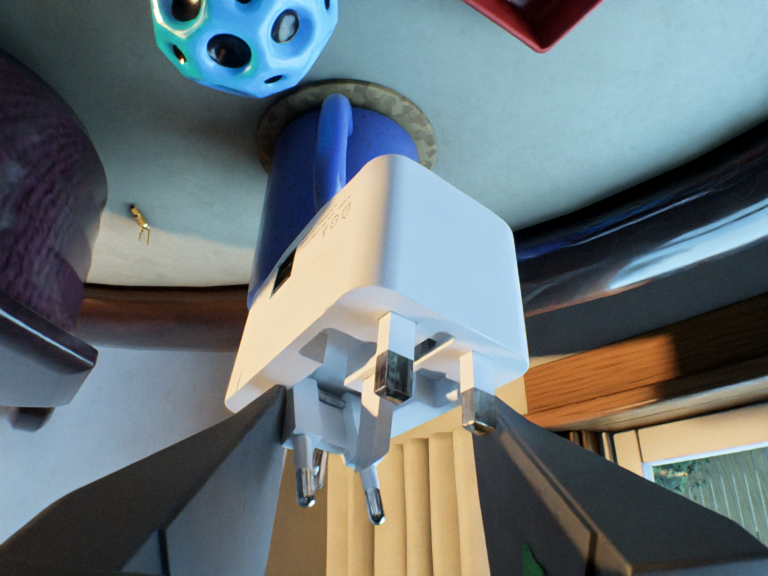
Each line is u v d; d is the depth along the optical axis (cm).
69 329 21.4
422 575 52.6
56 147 20.2
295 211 21.3
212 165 28.8
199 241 36.0
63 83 23.1
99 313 41.5
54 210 19.9
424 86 23.8
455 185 30.4
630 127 25.8
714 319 48.5
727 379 43.2
